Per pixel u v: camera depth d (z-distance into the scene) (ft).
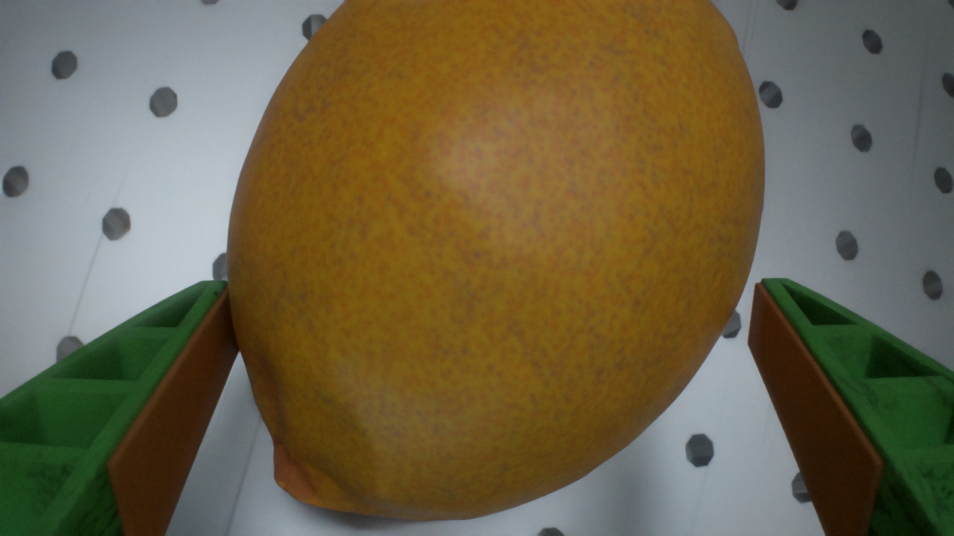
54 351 0.501
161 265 0.521
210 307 0.396
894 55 0.630
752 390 0.555
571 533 0.520
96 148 0.531
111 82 0.542
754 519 0.537
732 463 0.543
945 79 0.646
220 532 0.493
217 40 0.558
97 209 0.523
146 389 0.320
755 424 0.550
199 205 0.533
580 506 0.524
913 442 0.318
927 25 0.642
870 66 0.624
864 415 0.293
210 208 0.533
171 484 0.330
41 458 0.274
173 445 0.335
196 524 0.492
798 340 0.356
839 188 0.596
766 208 0.584
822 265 0.581
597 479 0.529
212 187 0.536
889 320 0.580
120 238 0.560
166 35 0.554
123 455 0.285
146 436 0.307
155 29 0.554
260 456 0.506
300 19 0.568
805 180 0.593
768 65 0.609
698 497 0.535
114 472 0.278
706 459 0.550
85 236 0.518
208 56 0.554
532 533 0.517
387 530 0.506
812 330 0.360
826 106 0.609
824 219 0.589
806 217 0.587
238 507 0.497
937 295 0.595
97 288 0.513
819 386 0.326
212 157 0.540
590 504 0.525
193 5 0.561
